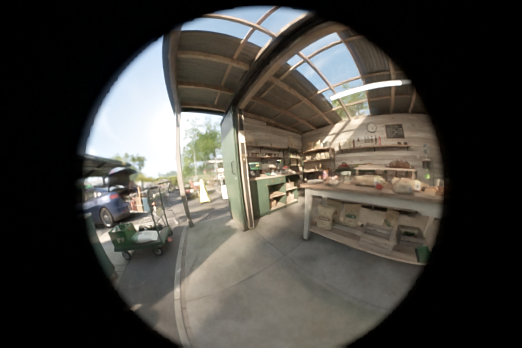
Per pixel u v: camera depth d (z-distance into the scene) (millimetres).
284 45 403
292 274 779
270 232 1567
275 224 1805
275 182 2224
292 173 2514
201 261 957
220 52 627
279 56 516
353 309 258
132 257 612
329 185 952
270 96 1734
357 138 2043
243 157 1529
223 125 1793
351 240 826
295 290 605
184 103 1415
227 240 1408
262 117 2513
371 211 1552
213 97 1575
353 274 569
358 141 1966
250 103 1942
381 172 790
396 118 957
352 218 1030
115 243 413
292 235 1420
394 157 1307
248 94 1087
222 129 1887
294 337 208
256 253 1127
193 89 1192
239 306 489
